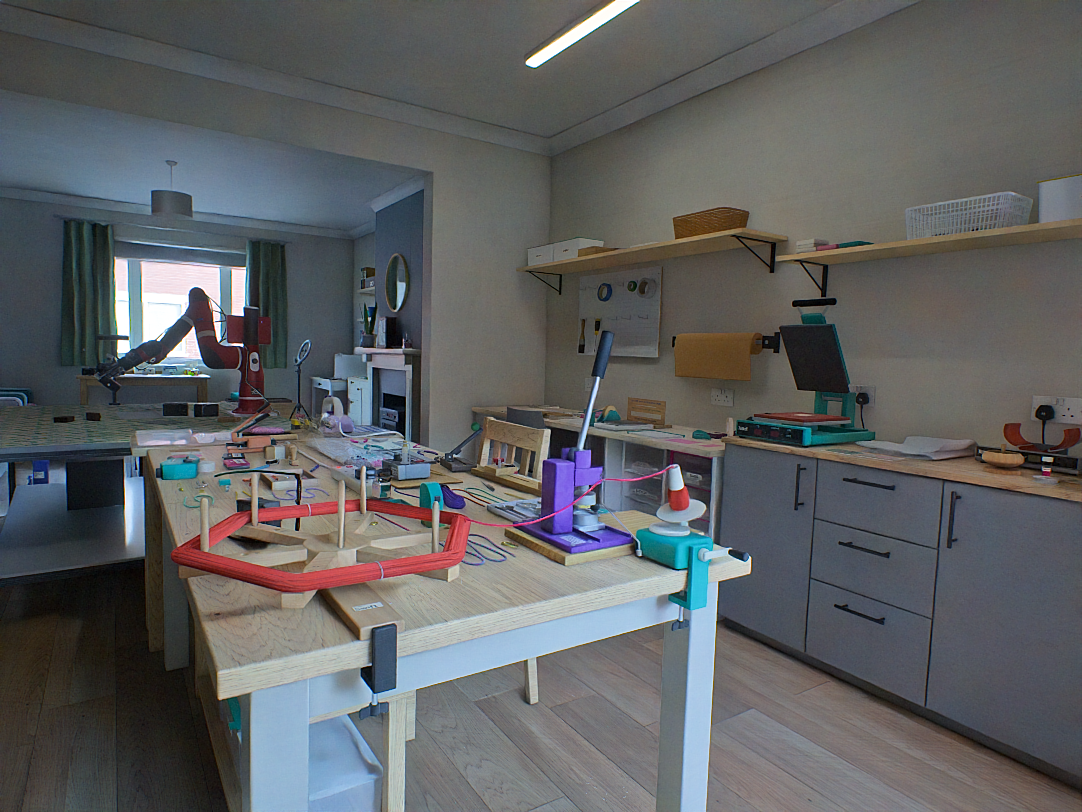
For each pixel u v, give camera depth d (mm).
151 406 4120
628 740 1903
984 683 1877
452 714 2012
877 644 2140
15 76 3024
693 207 3521
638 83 3567
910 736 1968
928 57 2500
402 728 1314
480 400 4496
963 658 1923
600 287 4078
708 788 1701
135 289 7297
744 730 1973
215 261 7610
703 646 1224
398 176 5630
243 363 3769
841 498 2236
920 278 2542
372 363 6616
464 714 2014
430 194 4214
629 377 3986
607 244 4136
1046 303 2201
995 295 2327
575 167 4402
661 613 1190
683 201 3581
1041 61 2199
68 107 3211
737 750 1871
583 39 3089
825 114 2863
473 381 4454
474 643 979
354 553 956
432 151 4153
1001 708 1842
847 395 2653
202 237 7496
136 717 1945
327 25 3029
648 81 3538
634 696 2151
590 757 1817
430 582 1028
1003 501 1828
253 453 2204
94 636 2469
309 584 777
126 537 2962
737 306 3287
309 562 951
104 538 2937
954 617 1941
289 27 3059
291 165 5389
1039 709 1766
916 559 2030
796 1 2708
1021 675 1800
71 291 6818
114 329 6998
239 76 3504
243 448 2228
